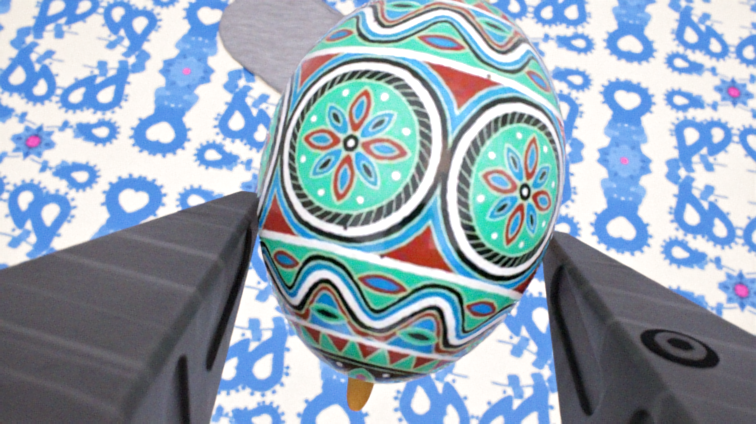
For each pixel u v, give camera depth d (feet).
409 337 0.252
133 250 0.246
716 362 0.220
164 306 0.207
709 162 1.417
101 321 0.192
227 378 1.164
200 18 1.506
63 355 0.173
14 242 1.250
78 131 1.361
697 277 1.299
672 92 1.493
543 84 0.265
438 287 0.242
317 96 0.253
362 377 0.276
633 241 1.325
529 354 1.213
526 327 1.235
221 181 1.330
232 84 1.433
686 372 0.212
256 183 1.333
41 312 0.193
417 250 0.236
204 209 0.302
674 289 1.286
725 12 1.607
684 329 0.245
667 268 1.304
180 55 1.459
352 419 1.146
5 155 1.328
